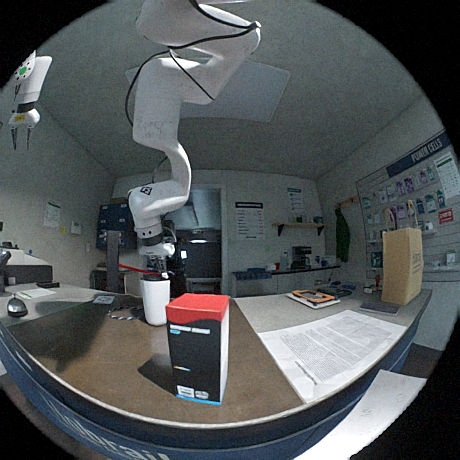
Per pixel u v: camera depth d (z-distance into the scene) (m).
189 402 0.120
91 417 0.089
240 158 1.908
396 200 0.751
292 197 2.210
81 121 0.866
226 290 2.003
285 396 0.114
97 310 0.393
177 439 0.098
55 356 0.116
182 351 0.136
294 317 0.386
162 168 2.108
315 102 0.799
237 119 1.211
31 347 0.091
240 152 1.773
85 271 1.502
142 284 0.368
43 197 0.819
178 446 0.092
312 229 2.162
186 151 1.746
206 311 0.136
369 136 0.877
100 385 0.110
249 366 0.199
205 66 0.145
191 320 0.138
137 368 0.177
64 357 0.128
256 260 2.078
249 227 2.126
